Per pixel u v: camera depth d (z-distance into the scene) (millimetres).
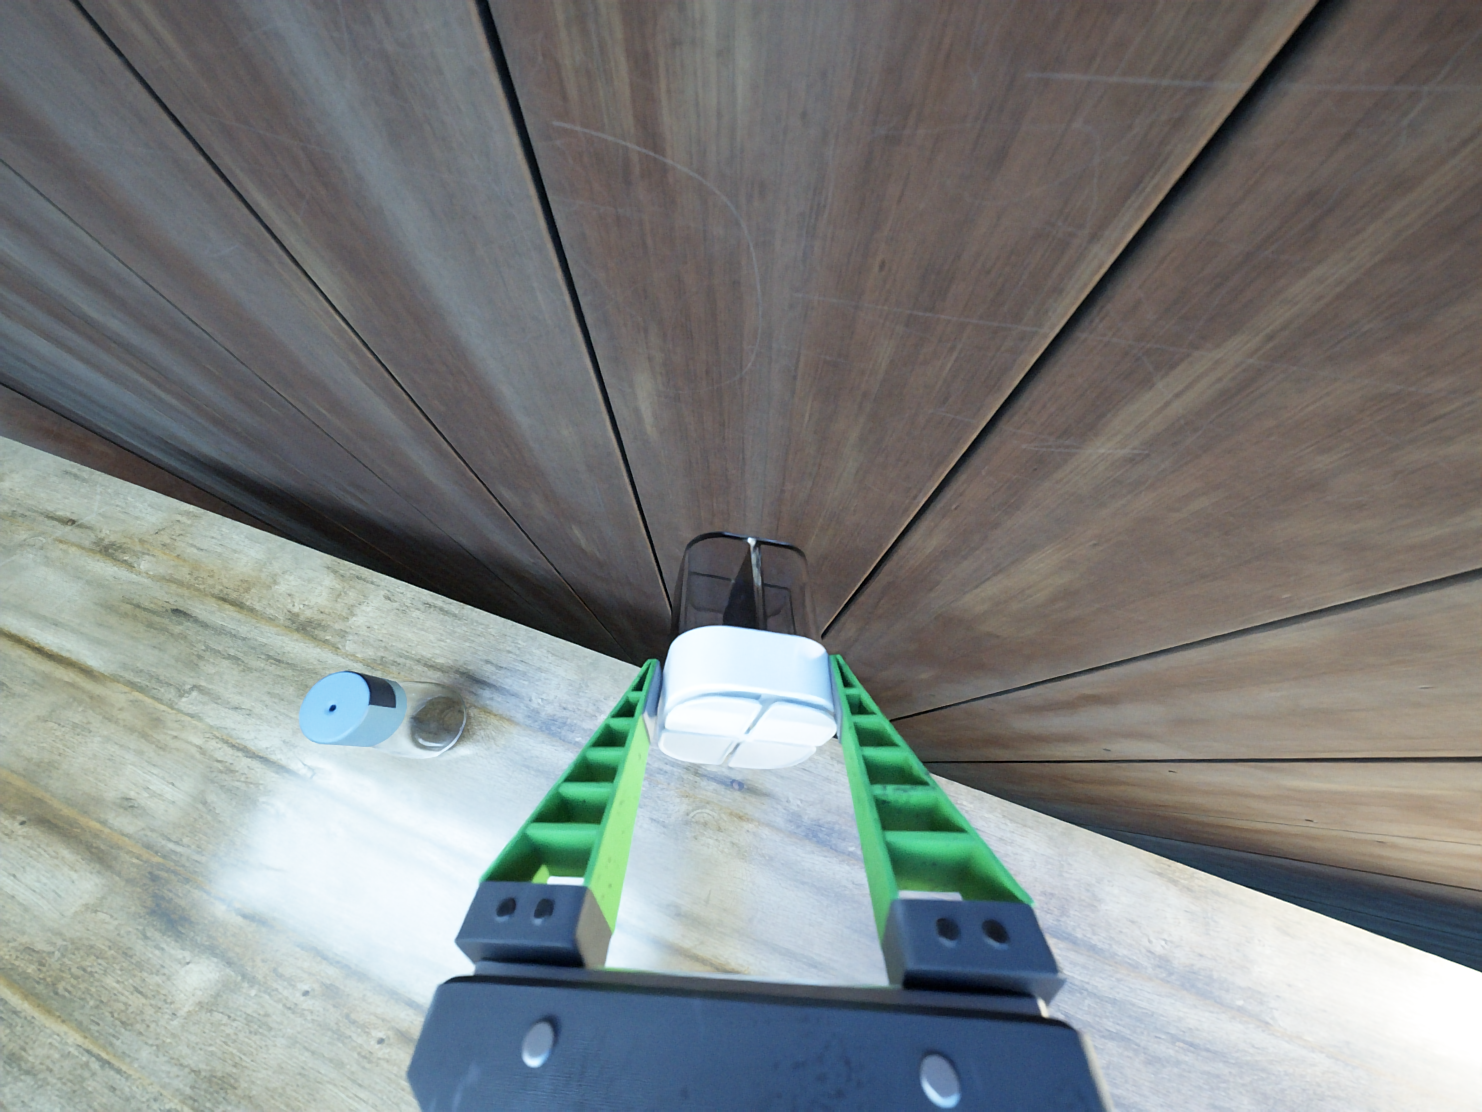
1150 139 104
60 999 357
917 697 576
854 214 136
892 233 137
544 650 454
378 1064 335
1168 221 115
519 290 206
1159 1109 311
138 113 191
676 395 233
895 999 93
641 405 250
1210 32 89
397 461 459
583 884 110
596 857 116
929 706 594
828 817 387
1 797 418
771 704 155
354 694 317
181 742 432
